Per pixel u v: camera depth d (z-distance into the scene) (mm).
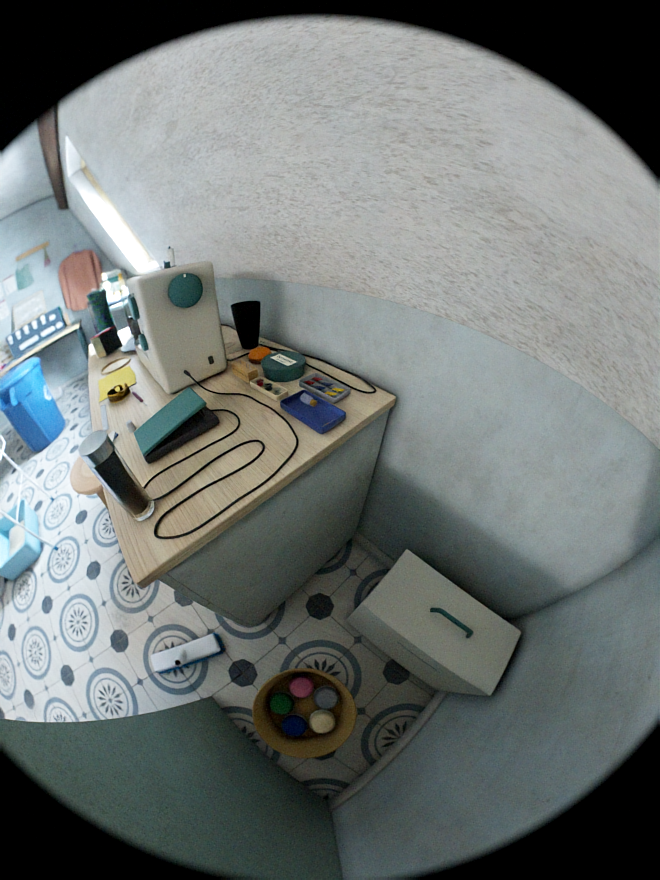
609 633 180
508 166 107
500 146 89
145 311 381
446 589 587
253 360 640
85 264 1597
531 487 405
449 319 383
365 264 403
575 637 267
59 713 290
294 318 668
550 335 250
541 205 121
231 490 358
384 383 574
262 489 361
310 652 744
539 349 284
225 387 562
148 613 773
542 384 311
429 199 216
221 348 565
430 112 93
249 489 360
